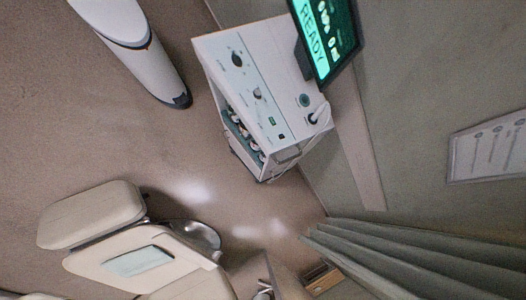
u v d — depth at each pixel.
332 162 1.004
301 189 1.577
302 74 0.507
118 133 0.937
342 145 0.824
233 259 1.629
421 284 0.557
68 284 1.172
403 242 0.828
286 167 1.125
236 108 0.494
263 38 0.439
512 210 0.482
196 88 0.980
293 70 0.497
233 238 1.525
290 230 1.749
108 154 0.959
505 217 0.509
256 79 0.472
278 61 0.473
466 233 0.657
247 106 0.492
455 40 0.340
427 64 0.395
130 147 0.982
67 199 0.848
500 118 0.366
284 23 0.442
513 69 0.314
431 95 0.431
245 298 1.942
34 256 1.032
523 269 0.457
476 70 0.347
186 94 0.959
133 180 1.056
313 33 0.405
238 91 0.468
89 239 0.761
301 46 0.442
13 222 0.931
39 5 0.684
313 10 0.374
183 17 0.844
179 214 1.253
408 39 0.389
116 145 0.955
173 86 0.850
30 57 0.728
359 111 0.618
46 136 0.842
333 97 0.659
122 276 0.793
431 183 0.613
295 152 0.766
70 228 0.729
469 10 0.304
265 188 1.430
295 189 1.551
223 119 0.720
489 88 0.352
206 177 1.212
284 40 0.458
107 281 0.807
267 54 0.457
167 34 0.848
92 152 0.930
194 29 0.876
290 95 0.523
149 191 1.115
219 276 0.918
